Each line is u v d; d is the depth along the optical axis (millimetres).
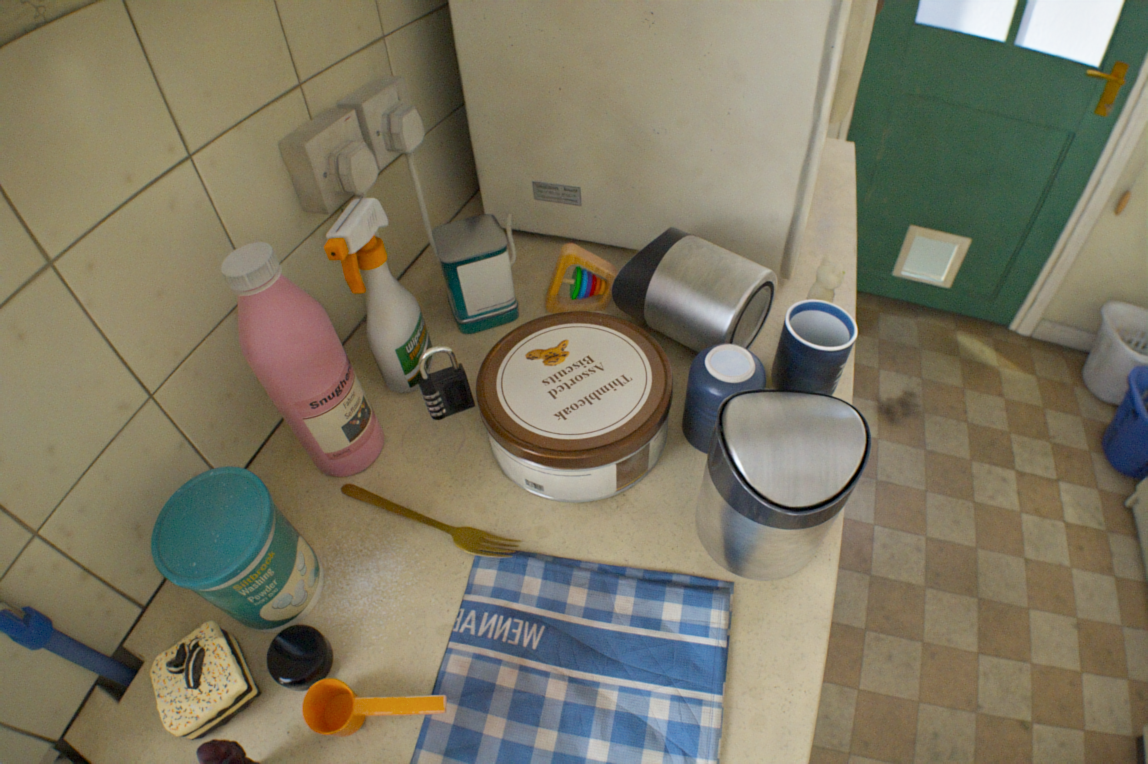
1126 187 1444
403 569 512
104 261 388
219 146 467
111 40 338
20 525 348
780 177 646
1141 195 1437
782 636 459
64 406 376
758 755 395
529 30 611
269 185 538
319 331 469
